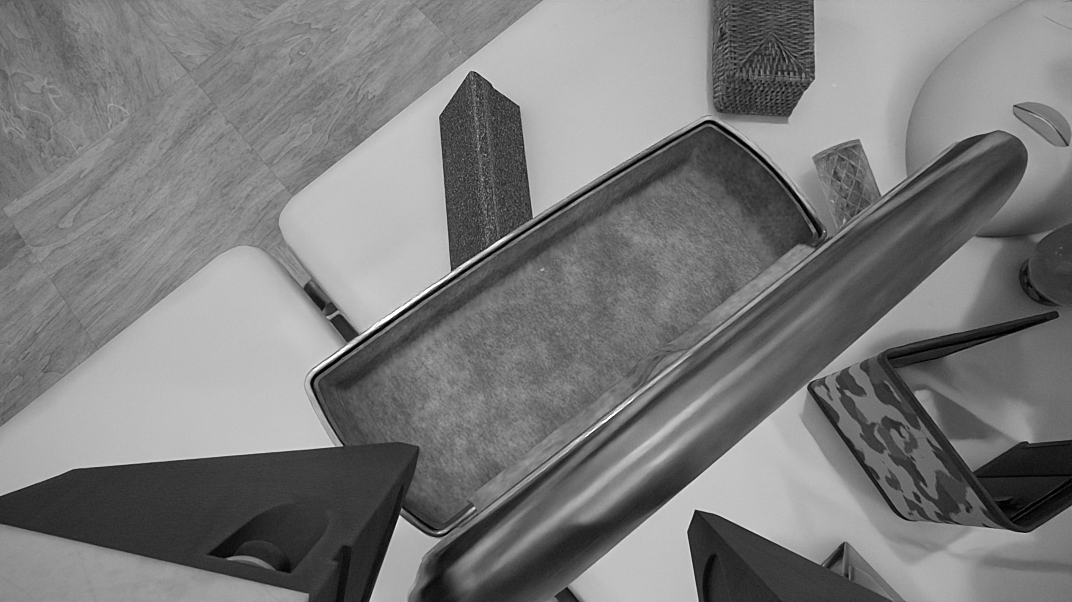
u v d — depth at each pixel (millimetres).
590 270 194
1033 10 438
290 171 1210
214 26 1316
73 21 1343
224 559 58
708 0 527
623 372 180
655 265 195
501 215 439
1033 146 407
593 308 188
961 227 118
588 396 177
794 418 430
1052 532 400
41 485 65
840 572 380
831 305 106
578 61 518
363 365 171
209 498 71
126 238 1192
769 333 104
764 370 102
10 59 1325
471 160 449
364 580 84
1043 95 406
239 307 477
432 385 178
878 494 413
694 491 421
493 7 1285
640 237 200
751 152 195
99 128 1264
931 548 402
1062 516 403
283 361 463
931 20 508
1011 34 430
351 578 73
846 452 421
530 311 188
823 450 423
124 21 1334
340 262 483
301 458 94
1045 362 429
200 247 1177
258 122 1244
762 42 454
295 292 496
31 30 1343
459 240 461
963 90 436
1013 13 448
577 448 100
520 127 500
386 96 1242
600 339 184
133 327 483
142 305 1152
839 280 109
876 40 506
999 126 416
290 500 76
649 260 196
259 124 1243
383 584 417
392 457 106
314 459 95
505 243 179
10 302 1171
